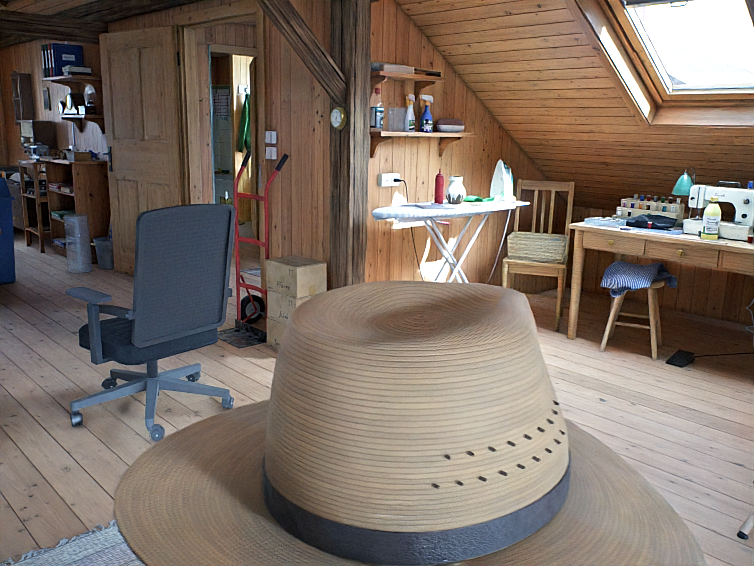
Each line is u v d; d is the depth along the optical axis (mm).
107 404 3219
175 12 5025
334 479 347
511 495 357
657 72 3788
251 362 3826
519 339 360
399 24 4034
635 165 4579
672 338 4449
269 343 4086
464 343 344
